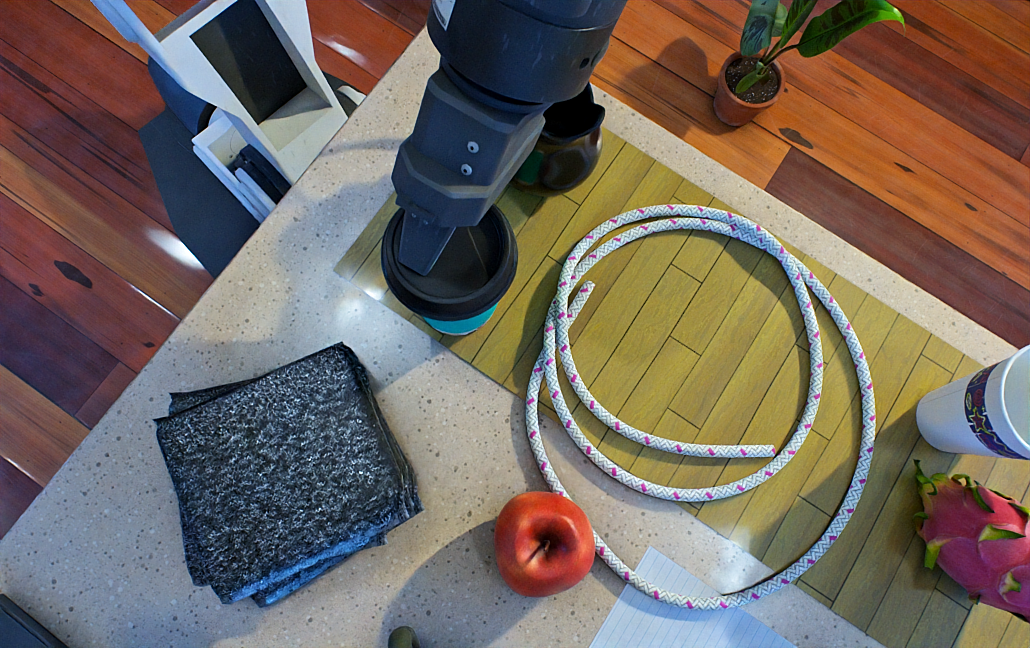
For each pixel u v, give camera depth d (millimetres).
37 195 1527
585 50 335
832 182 1611
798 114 1647
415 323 576
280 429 483
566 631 529
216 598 524
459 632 526
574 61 337
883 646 536
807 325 583
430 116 365
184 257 1509
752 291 595
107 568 526
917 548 552
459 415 562
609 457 558
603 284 591
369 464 481
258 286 579
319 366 494
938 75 1687
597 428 563
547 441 560
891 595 543
